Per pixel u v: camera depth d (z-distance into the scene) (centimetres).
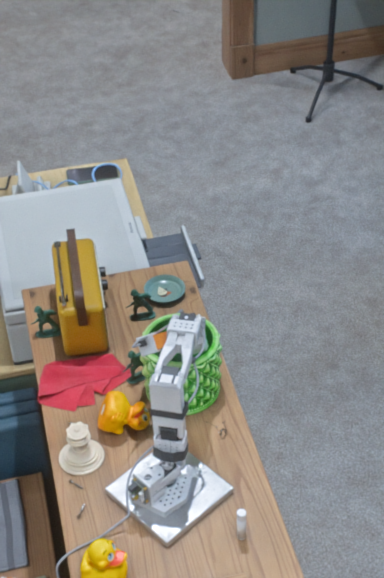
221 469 194.2
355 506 297.3
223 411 204.5
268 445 313.9
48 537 238.5
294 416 321.8
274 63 465.6
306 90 456.8
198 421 202.8
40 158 425.7
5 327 265.7
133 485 181.4
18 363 255.4
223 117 443.7
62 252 219.9
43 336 220.7
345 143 426.9
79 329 210.2
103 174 310.8
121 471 194.6
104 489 191.8
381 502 298.1
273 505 188.1
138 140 433.2
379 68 467.5
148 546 182.7
